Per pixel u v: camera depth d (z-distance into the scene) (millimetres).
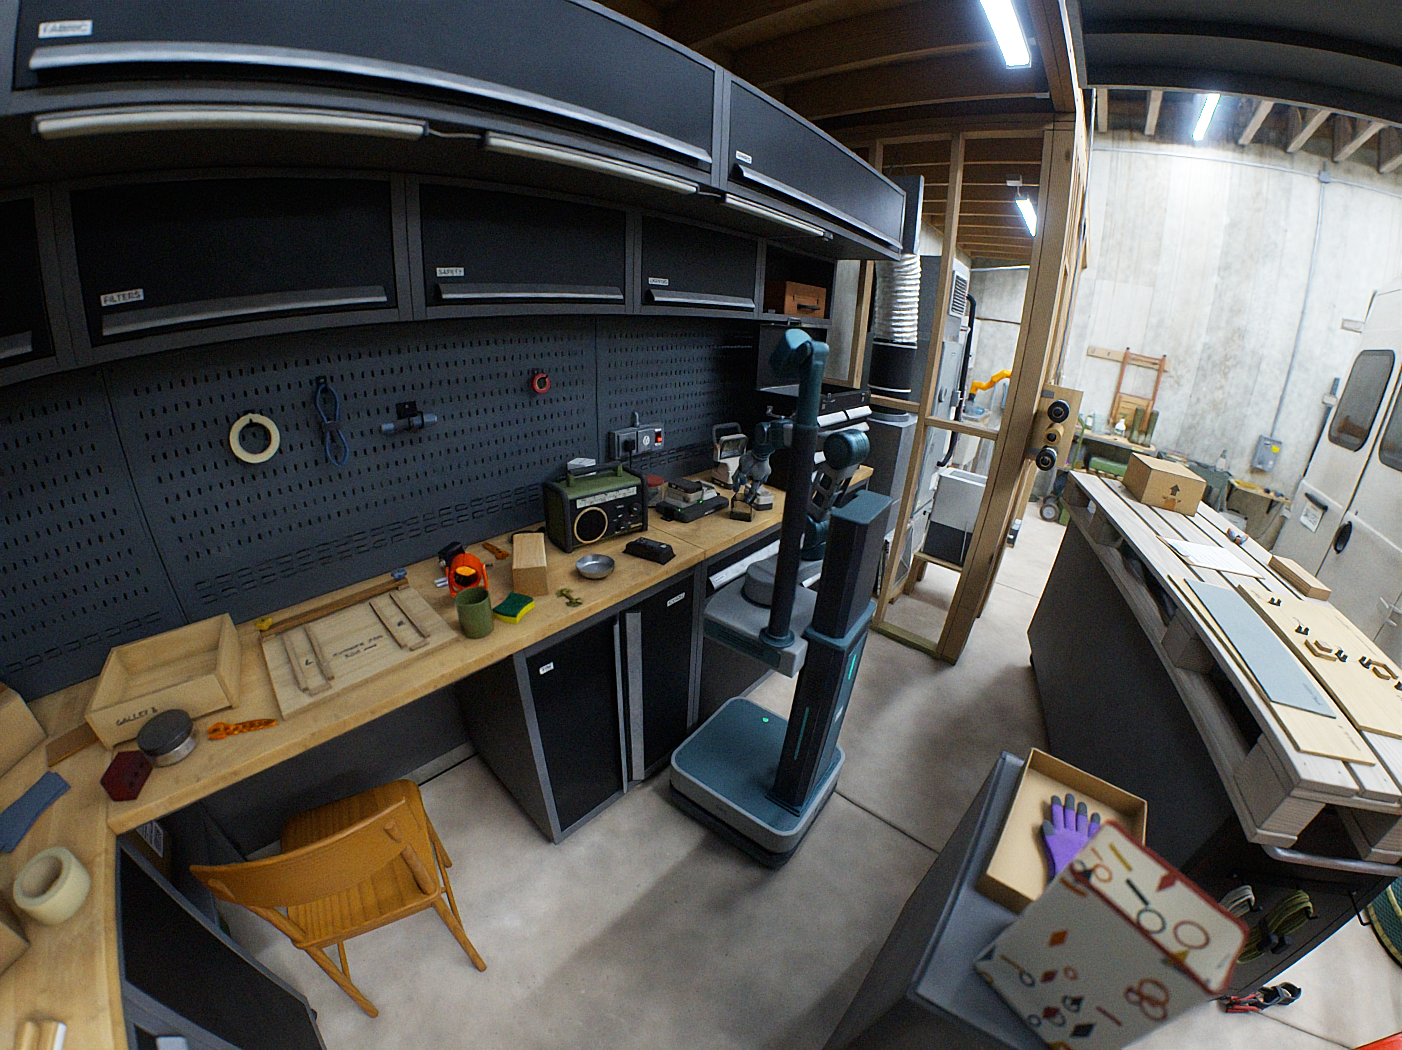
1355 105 469
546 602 1205
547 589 1228
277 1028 629
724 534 1614
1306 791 439
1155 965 299
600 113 795
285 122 471
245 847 1150
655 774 1794
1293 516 2111
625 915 1279
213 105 393
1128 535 1315
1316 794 429
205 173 577
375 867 742
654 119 891
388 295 917
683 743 1646
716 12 1188
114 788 509
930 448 3163
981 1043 424
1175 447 3944
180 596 881
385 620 1043
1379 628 1112
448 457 1334
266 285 733
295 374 965
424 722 1586
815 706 1211
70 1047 200
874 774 1789
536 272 1155
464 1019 947
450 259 987
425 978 1028
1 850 350
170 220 566
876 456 2769
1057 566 2139
